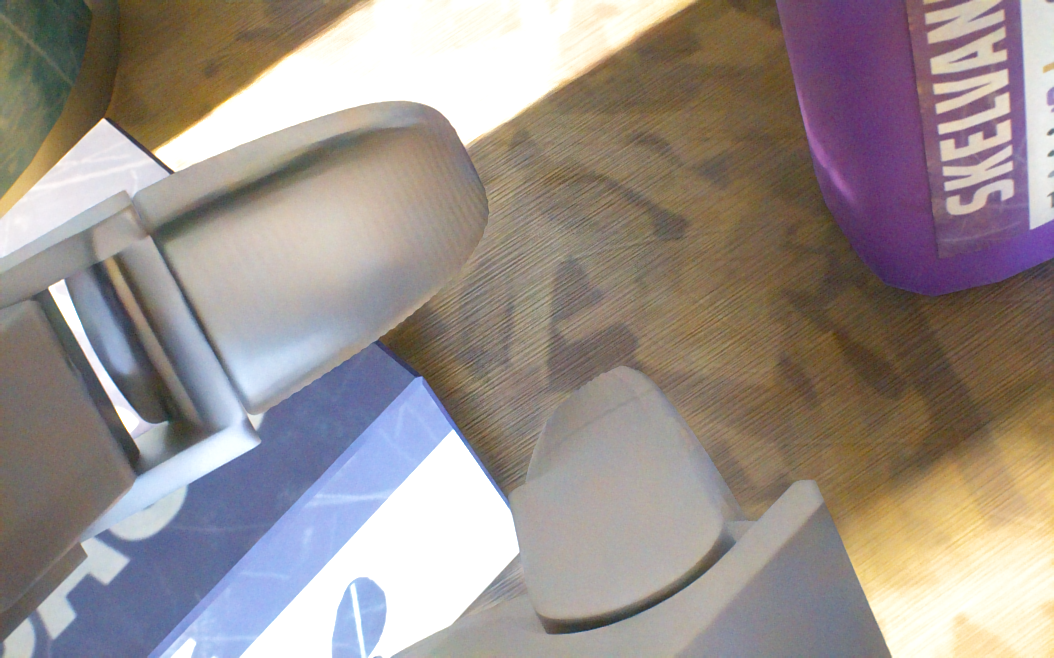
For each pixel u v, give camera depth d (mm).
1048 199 362
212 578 313
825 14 313
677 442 129
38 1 453
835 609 110
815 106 357
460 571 373
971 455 371
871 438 380
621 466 130
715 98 434
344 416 322
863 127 337
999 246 371
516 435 403
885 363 387
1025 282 388
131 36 499
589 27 456
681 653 101
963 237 365
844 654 111
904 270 381
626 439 134
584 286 418
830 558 110
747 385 394
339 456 319
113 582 318
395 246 168
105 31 492
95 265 171
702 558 111
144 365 174
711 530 114
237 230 162
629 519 121
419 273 170
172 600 313
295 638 338
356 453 320
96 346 173
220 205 162
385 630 363
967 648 351
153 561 318
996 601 354
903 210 358
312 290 164
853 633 111
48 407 151
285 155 166
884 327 392
